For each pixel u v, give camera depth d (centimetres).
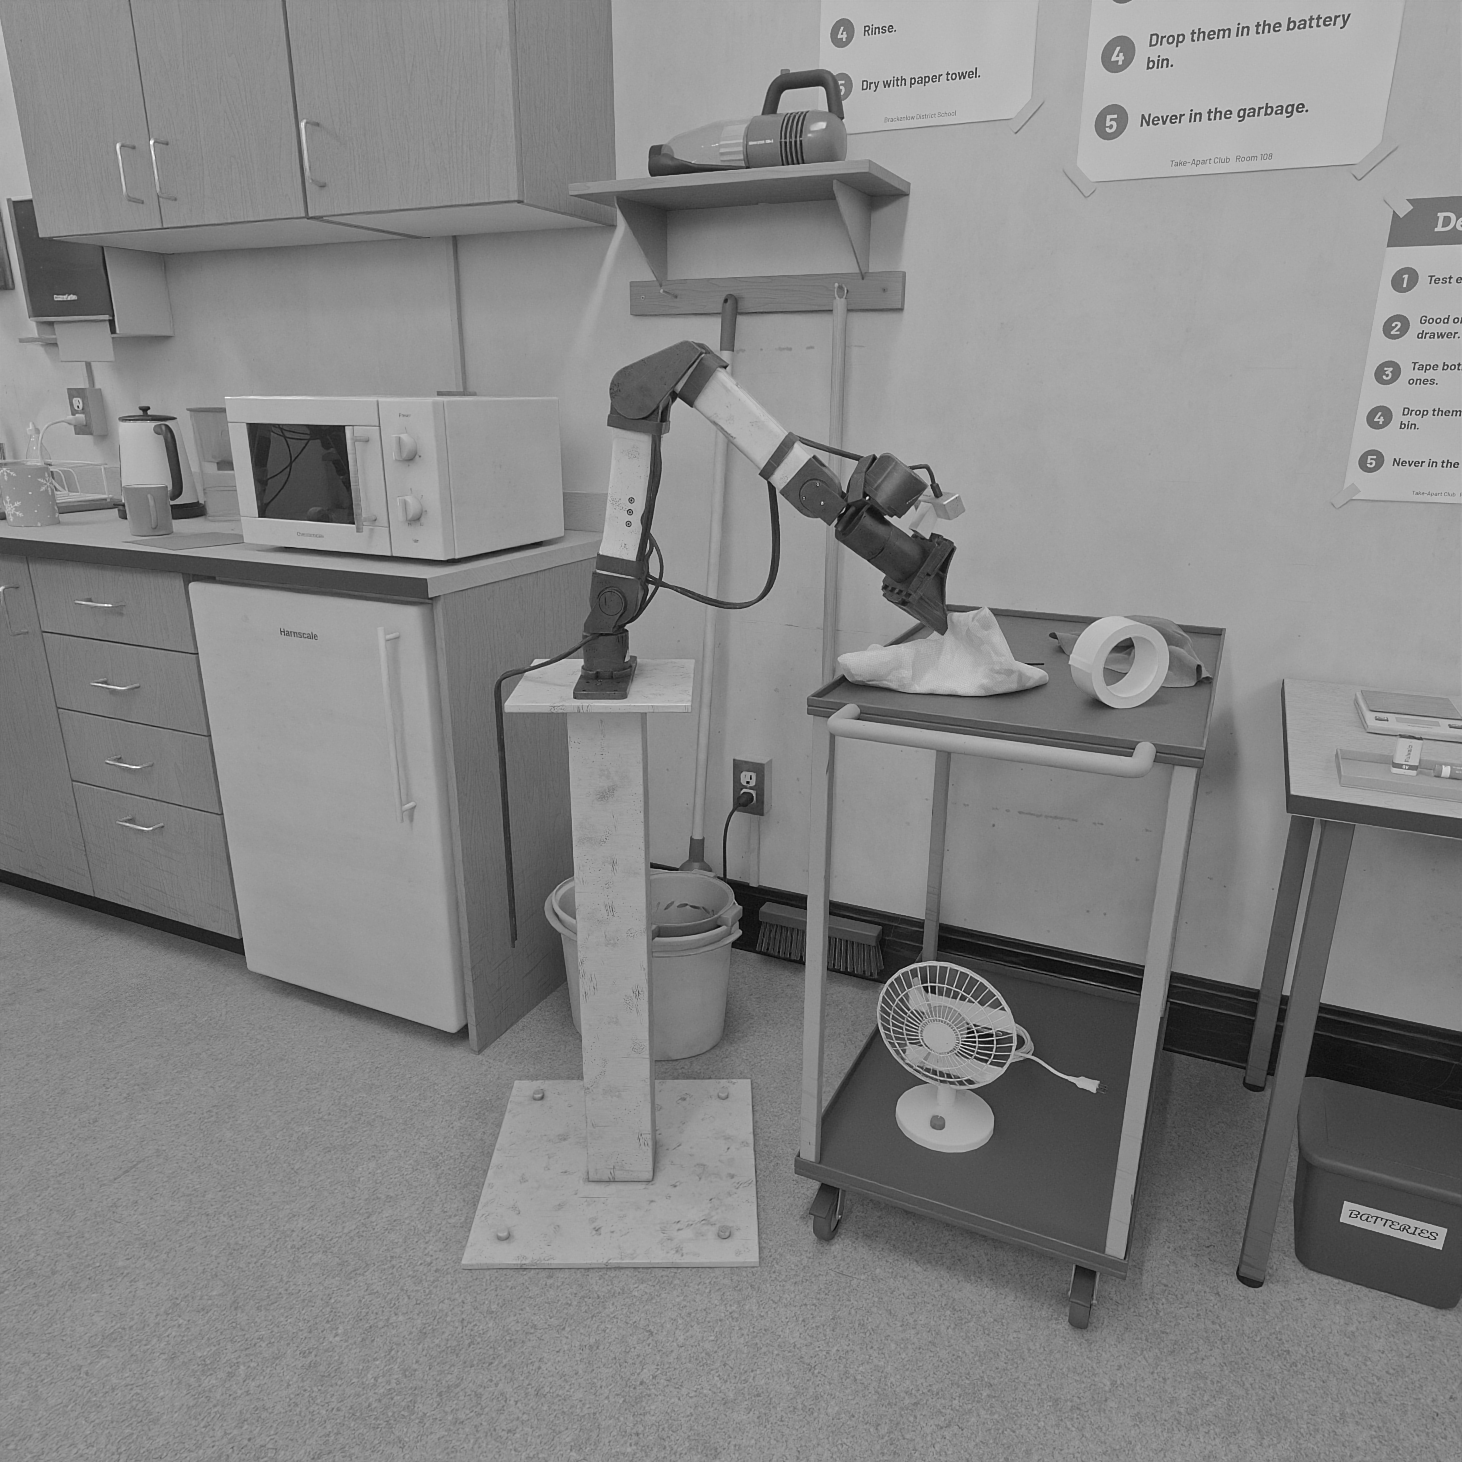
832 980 227.1
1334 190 157.0
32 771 236.2
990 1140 161.9
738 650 220.1
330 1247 156.0
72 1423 129.4
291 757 197.3
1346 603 171.2
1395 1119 152.8
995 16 168.8
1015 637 171.7
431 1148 176.4
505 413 186.6
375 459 177.7
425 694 179.7
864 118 181.2
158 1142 177.4
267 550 197.1
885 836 217.8
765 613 215.1
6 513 227.9
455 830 187.0
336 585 178.4
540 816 208.8
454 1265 153.0
